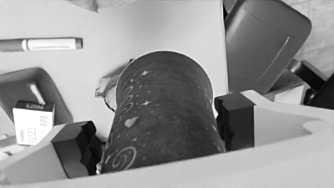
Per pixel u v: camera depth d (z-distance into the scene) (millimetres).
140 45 333
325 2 1136
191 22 324
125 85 127
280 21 685
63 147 62
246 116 62
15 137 398
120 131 79
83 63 335
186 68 132
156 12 304
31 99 315
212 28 337
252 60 764
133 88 111
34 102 318
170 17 313
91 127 75
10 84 292
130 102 96
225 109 64
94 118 417
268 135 59
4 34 277
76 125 71
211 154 67
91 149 74
